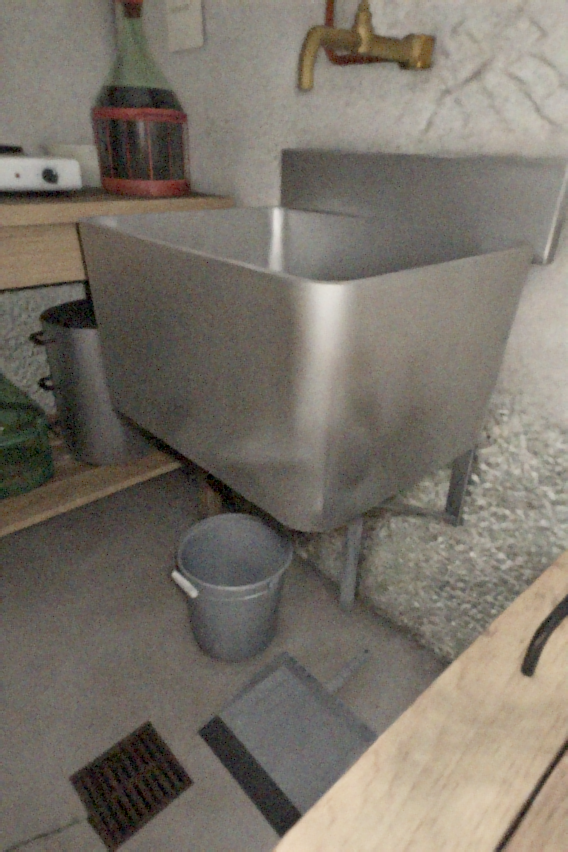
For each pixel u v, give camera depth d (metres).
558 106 0.737
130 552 1.460
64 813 0.908
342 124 0.987
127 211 1.072
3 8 1.247
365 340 0.555
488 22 0.773
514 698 0.406
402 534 1.166
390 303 0.560
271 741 1.014
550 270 0.802
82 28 1.360
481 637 0.454
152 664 1.156
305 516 0.645
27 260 1.021
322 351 0.542
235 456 0.700
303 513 0.644
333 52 0.936
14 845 0.870
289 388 0.577
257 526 1.247
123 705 1.073
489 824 0.332
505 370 0.894
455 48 0.813
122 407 0.915
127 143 1.100
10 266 1.006
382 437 0.654
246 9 1.076
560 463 0.869
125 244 0.732
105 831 0.886
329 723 1.048
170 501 1.669
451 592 1.110
